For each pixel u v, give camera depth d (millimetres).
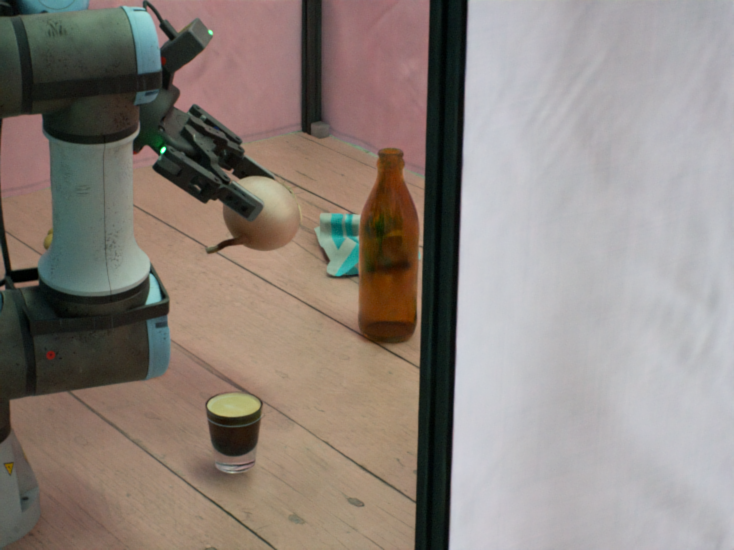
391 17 2268
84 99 1347
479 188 748
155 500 1540
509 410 808
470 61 721
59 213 1412
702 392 882
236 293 1946
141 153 2305
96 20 1346
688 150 816
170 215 2157
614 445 854
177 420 1675
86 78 1337
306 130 2446
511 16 729
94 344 1445
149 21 1357
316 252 2056
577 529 861
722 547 938
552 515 849
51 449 1621
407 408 1703
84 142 1365
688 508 905
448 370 779
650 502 884
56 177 1398
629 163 796
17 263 2015
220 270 2004
